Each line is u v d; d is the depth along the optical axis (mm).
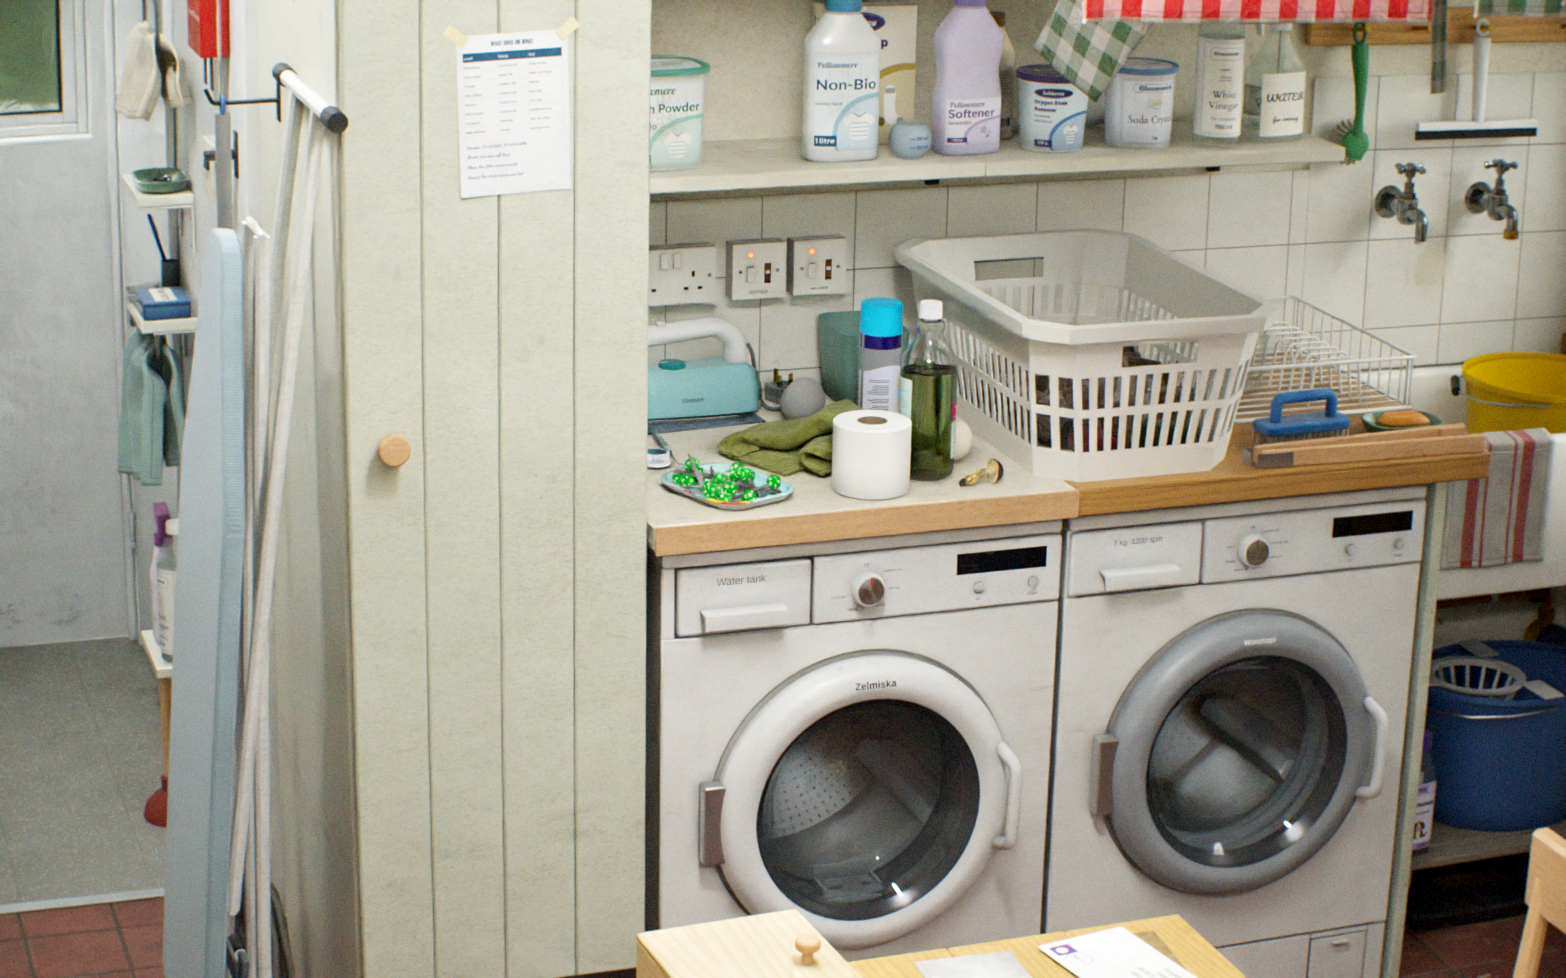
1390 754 4683
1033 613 4391
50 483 6109
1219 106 4668
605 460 4091
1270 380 4803
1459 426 4590
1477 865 5276
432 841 4174
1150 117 4641
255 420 3999
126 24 5672
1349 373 4735
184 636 4193
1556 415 4893
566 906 4271
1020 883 4522
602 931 4302
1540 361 5138
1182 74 4884
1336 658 4539
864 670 4282
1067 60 3935
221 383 3907
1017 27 4762
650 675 4276
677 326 4576
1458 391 5005
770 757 4263
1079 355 4266
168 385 5091
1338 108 4989
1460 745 5049
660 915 4336
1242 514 4461
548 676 4157
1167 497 4376
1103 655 4452
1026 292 4813
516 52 3881
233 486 3900
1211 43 4644
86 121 5940
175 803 4284
